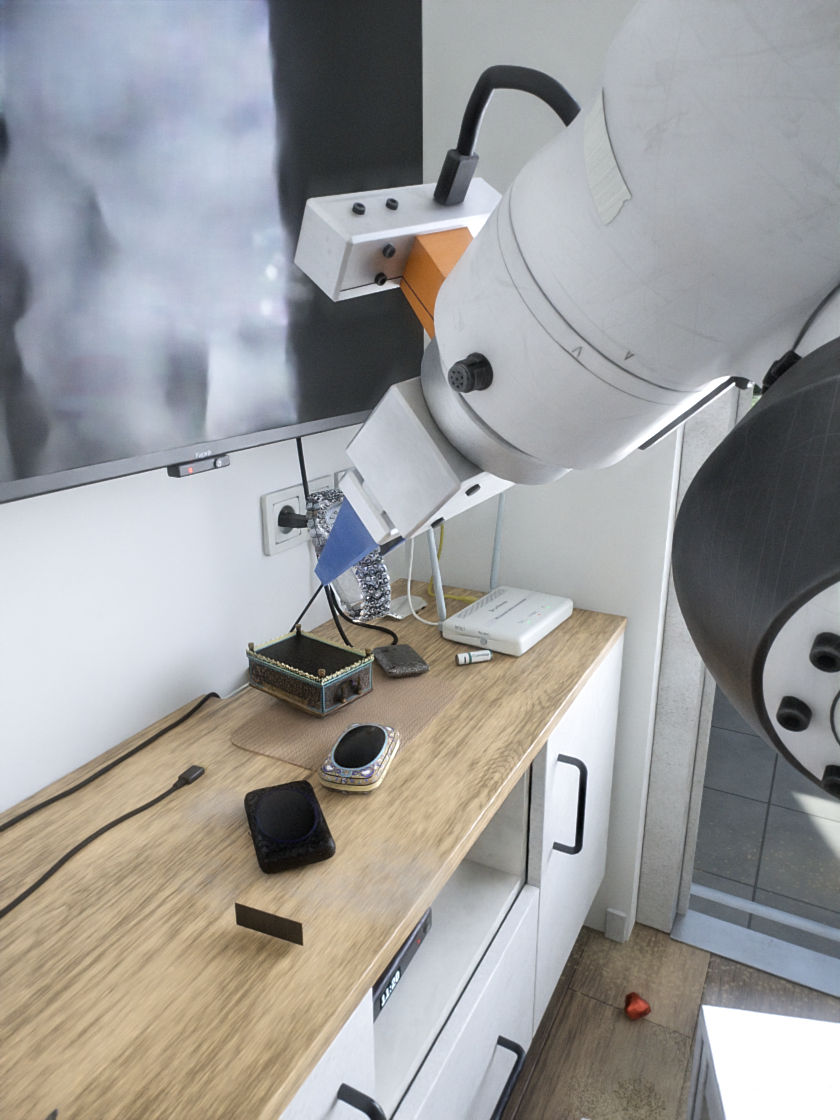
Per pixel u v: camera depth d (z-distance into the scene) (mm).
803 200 163
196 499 884
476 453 263
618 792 1286
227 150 695
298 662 872
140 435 653
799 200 163
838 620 118
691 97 162
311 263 266
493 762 790
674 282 189
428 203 280
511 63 1050
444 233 277
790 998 1247
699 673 1216
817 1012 1222
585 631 1115
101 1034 495
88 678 785
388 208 268
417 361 1060
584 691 1001
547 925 1002
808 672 125
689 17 160
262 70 720
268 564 1018
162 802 729
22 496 565
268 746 818
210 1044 487
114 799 734
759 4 148
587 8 989
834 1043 650
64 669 757
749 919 1408
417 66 954
